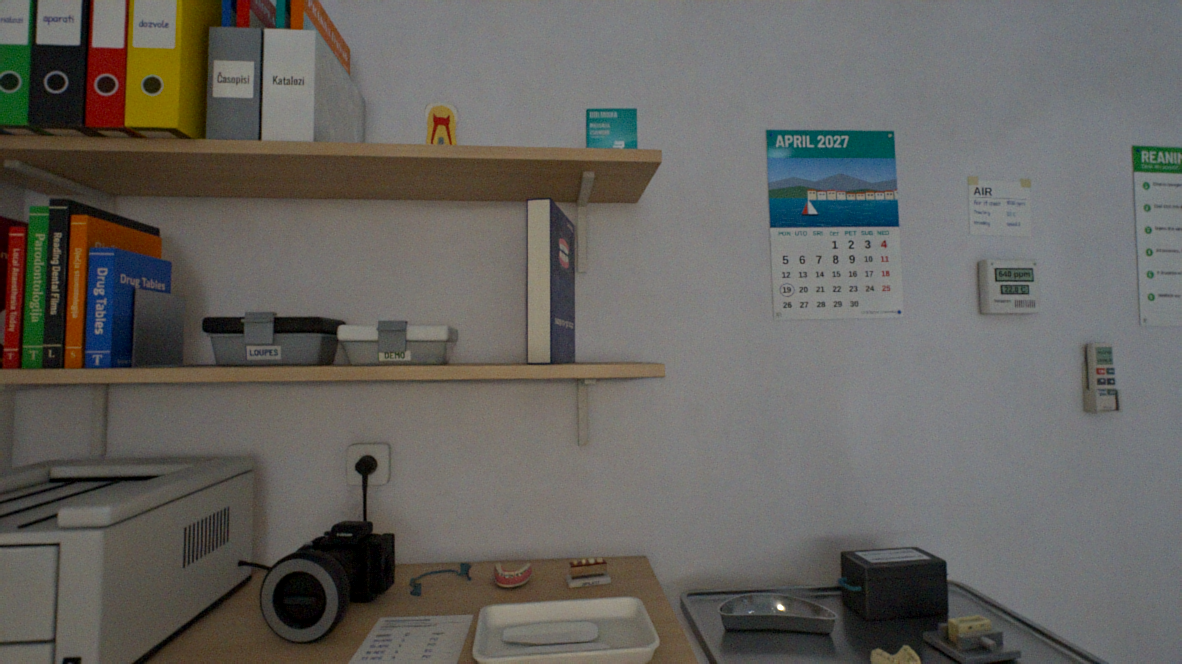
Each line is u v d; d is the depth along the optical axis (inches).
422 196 42.63
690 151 45.78
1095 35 49.31
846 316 45.99
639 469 44.04
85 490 33.04
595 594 36.55
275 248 42.75
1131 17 49.69
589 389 44.07
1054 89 48.70
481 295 43.80
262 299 42.47
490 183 39.50
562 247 38.54
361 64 44.03
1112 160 48.78
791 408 45.29
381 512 42.32
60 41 31.24
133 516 28.08
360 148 33.86
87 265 33.01
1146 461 47.50
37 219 32.91
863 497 45.36
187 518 31.99
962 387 46.55
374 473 41.75
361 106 42.75
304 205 43.10
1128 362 47.86
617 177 38.35
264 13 36.36
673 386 44.62
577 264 44.00
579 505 43.52
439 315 43.46
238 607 35.02
